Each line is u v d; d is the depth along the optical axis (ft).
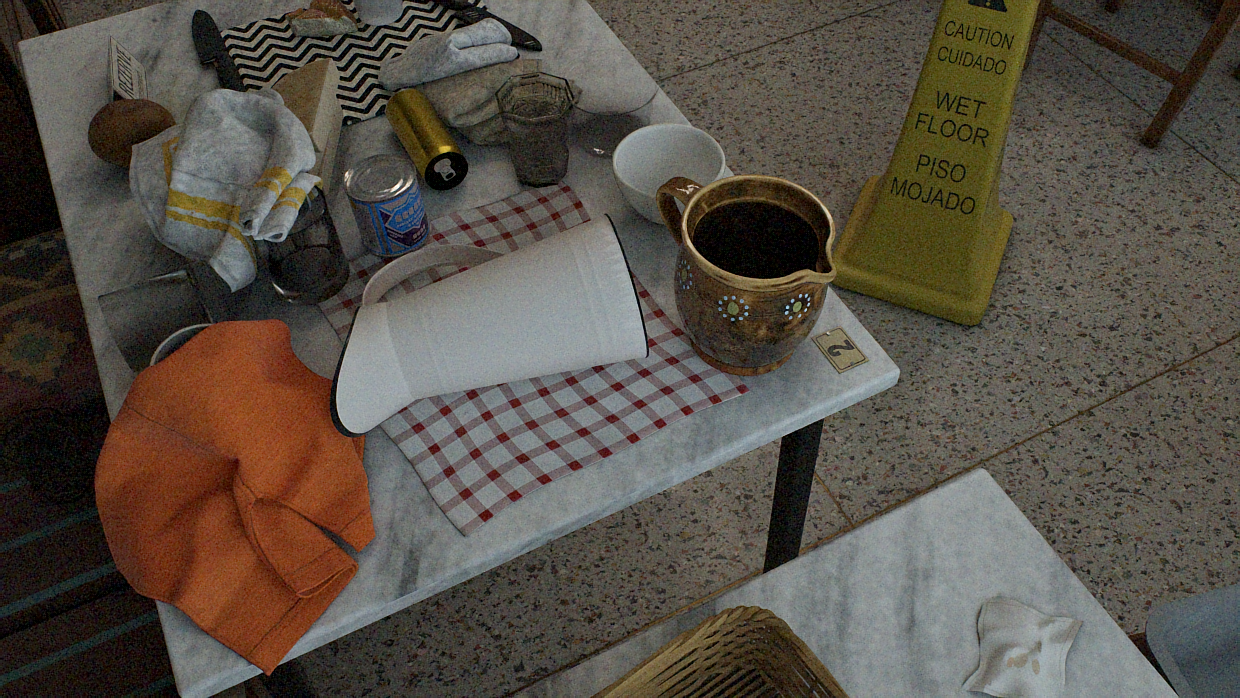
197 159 3.503
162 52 4.509
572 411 3.310
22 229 5.510
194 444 3.062
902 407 6.324
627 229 3.807
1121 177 7.534
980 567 2.960
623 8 8.915
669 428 3.268
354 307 3.590
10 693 3.773
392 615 5.549
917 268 6.669
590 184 3.957
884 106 8.064
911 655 2.805
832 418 6.283
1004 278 6.953
